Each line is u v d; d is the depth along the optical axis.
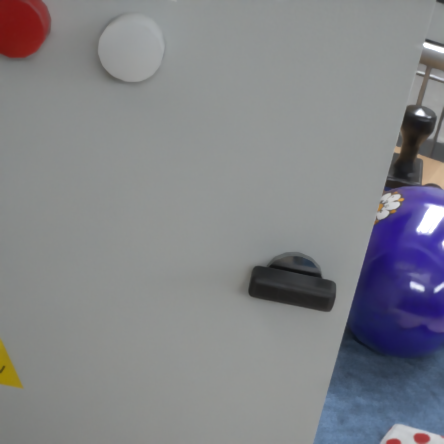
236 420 0.566
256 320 0.537
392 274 0.770
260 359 0.547
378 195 0.499
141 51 0.464
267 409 0.561
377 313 0.775
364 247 0.512
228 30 0.469
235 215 0.511
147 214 0.515
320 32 0.466
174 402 0.565
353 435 0.734
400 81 0.473
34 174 0.510
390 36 0.464
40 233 0.525
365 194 0.499
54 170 0.508
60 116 0.495
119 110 0.491
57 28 0.476
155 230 0.518
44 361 0.560
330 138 0.488
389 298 0.769
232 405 0.562
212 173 0.502
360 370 0.799
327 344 0.539
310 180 0.499
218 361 0.550
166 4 0.466
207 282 0.529
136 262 0.527
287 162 0.496
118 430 0.576
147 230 0.519
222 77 0.479
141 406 0.568
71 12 0.472
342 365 0.801
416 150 1.069
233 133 0.491
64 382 0.565
